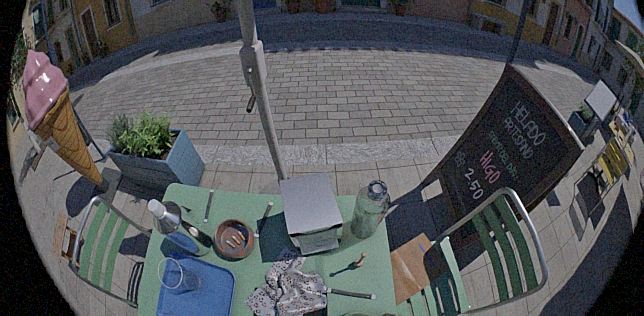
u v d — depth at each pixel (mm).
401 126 1868
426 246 693
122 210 1011
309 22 4230
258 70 597
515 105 744
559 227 821
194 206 513
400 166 1533
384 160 1582
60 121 531
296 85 2358
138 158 970
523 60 3575
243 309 310
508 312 505
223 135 1760
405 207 1271
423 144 1697
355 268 415
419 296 531
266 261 420
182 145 1172
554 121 502
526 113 671
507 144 764
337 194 1367
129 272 646
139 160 977
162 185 1163
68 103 644
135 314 398
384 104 2109
